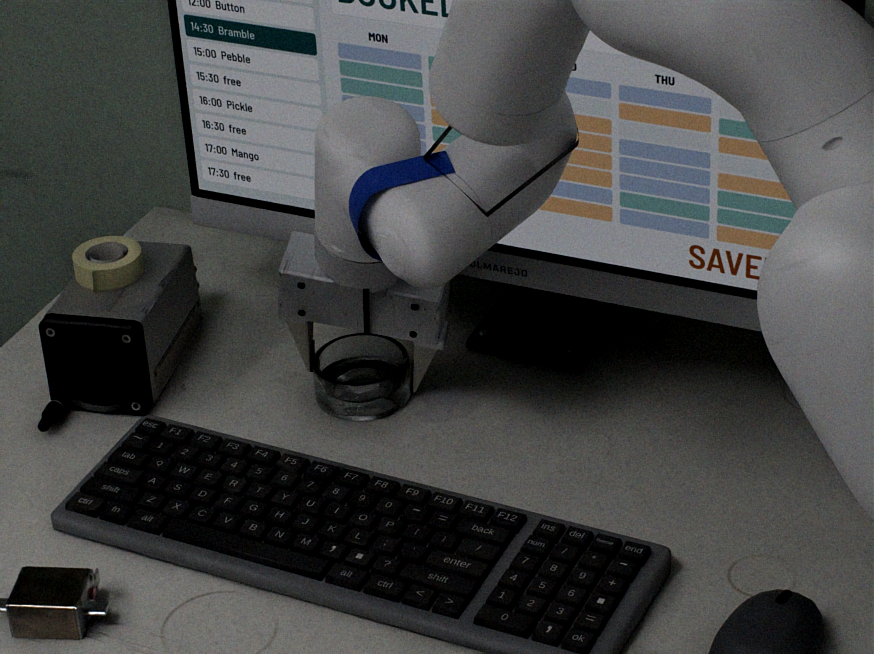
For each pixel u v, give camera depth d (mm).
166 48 1951
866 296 1131
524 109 1371
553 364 1776
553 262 1672
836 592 1528
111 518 1613
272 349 1826
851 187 1180
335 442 1709
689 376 1761
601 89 1576
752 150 1550
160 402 1768
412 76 1638
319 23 1649
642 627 1507
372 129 1540
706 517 1606
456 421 1725
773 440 1682
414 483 1626
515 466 1671
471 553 1548
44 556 1606
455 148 1535
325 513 1596
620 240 1636
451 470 1671
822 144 1182
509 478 1658
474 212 1507
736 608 1482
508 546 1560
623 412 1724
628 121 1580
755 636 1440
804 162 1192
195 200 1789
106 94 2007
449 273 1508
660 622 1510
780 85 1172
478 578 1529
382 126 1543
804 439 1681
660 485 1641
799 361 1167
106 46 1978
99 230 2097
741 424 1702
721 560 1563
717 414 1715
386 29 1627
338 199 1550
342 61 1658
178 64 1727
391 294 1642
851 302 1134
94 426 1744
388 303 1651
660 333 1801
